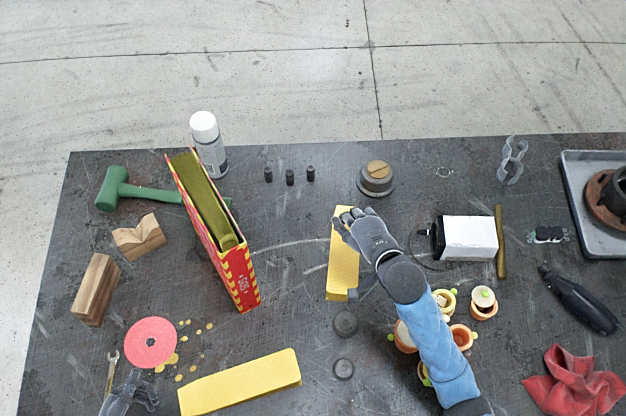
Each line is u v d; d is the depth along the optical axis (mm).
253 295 1158
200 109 2650
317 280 1251
